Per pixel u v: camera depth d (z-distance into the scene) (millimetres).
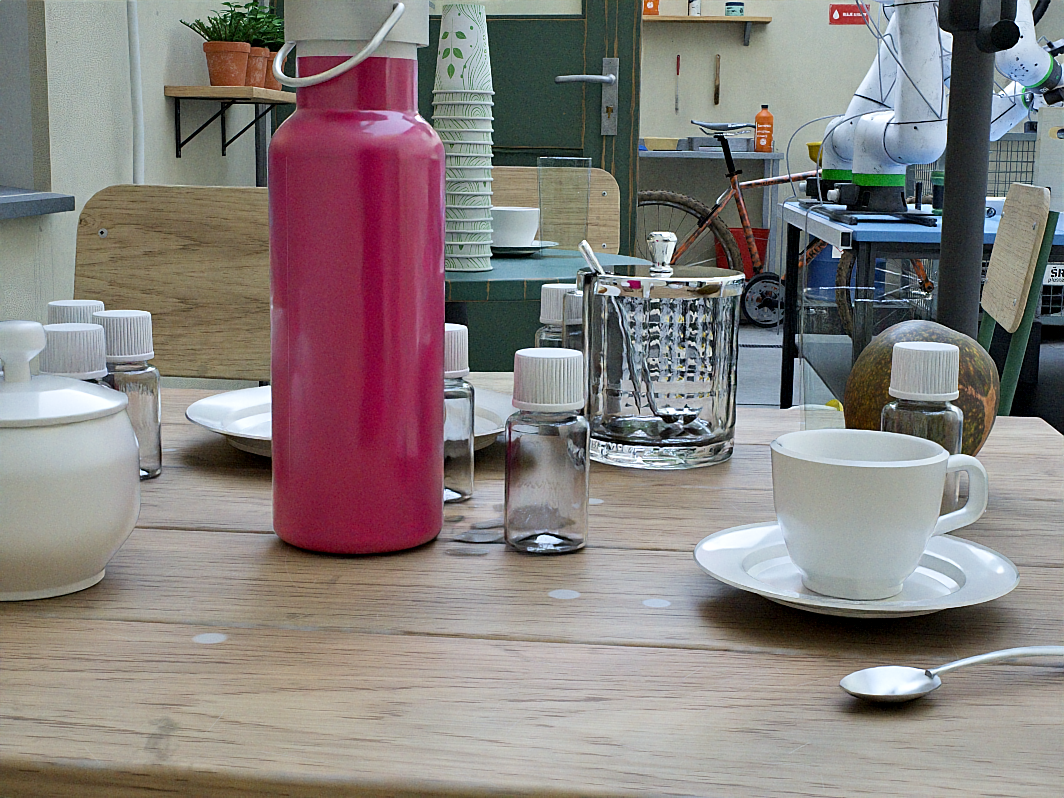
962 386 714
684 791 396
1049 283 6955
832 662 496
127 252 1504
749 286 5919
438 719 442
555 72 3813
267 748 419
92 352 675
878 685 467
